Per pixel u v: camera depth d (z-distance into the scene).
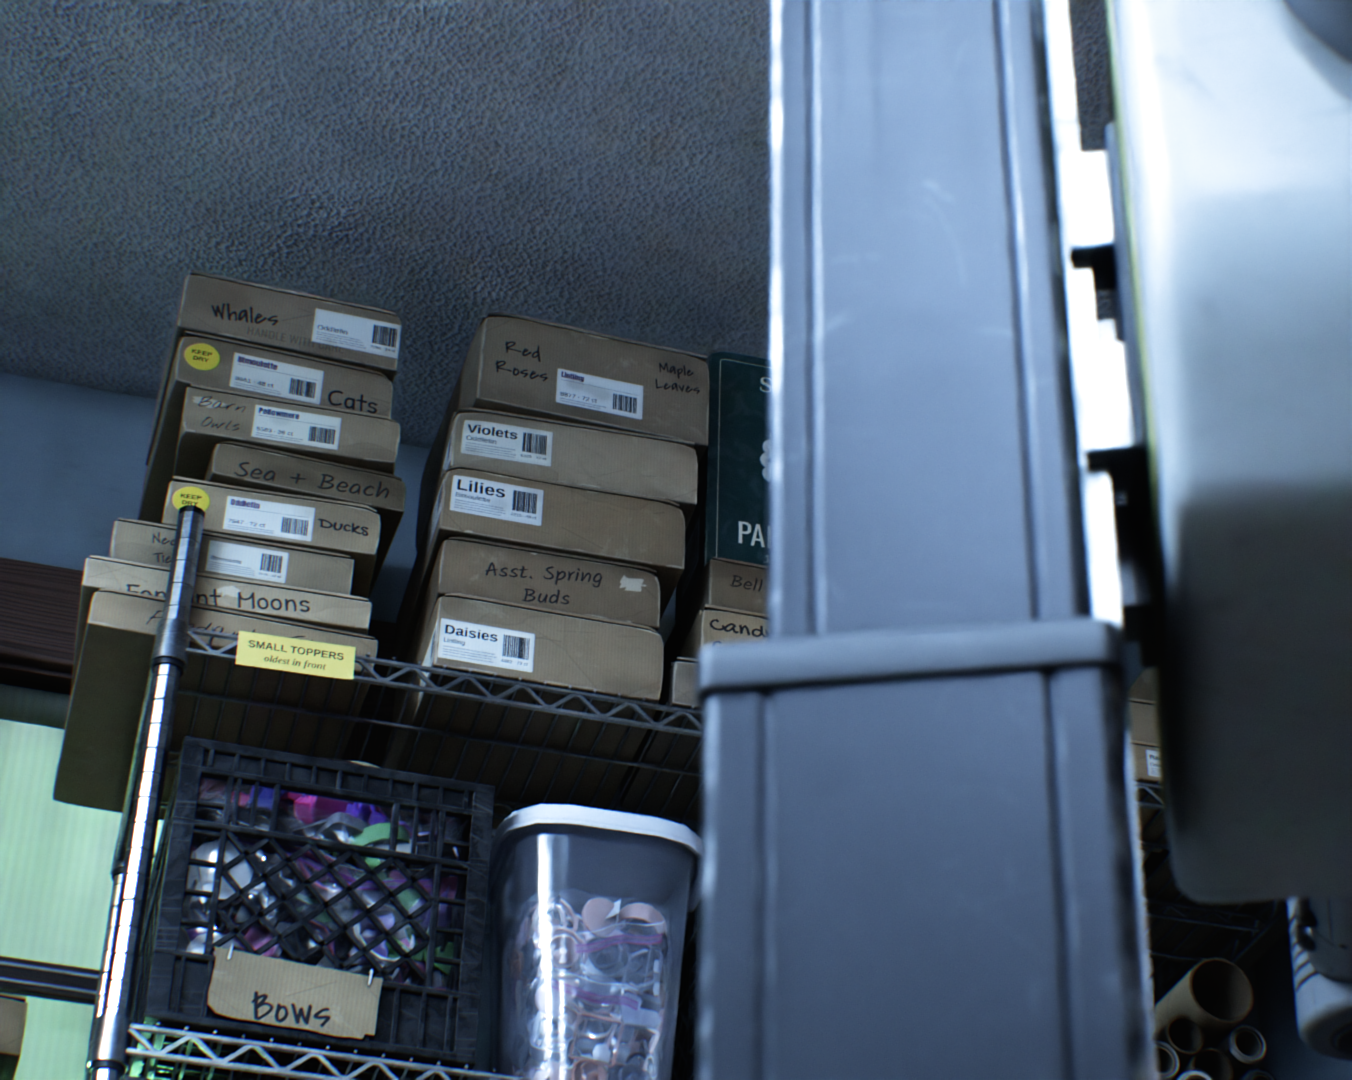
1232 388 0.740
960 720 0.719
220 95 2.741
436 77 2.714
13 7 2.642
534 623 2.557
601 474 2.678
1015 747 0.711
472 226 2.901
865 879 0.696
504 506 2.622
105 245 2.940
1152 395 0.780
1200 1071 2.483
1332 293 0.740
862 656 0.733
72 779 2.700
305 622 2.526
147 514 2.817
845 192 0.854
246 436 2.610
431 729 2.590
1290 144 0.763
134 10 2.643
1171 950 2.960
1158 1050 2.503
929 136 0.862
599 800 2.707
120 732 2.620
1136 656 3.353
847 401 0.805
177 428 2.691
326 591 2.545
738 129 2.766
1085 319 0.872
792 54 0.893
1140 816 2.709
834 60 0.888
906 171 0.855
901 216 0.844
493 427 2.680
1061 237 0.833
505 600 2.568
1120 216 0.875
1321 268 0.743
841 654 0.735
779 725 0.727
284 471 2.606
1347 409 0.734
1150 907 2.875
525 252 2.935
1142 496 0.842
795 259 0.841
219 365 2.654
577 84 2.718
